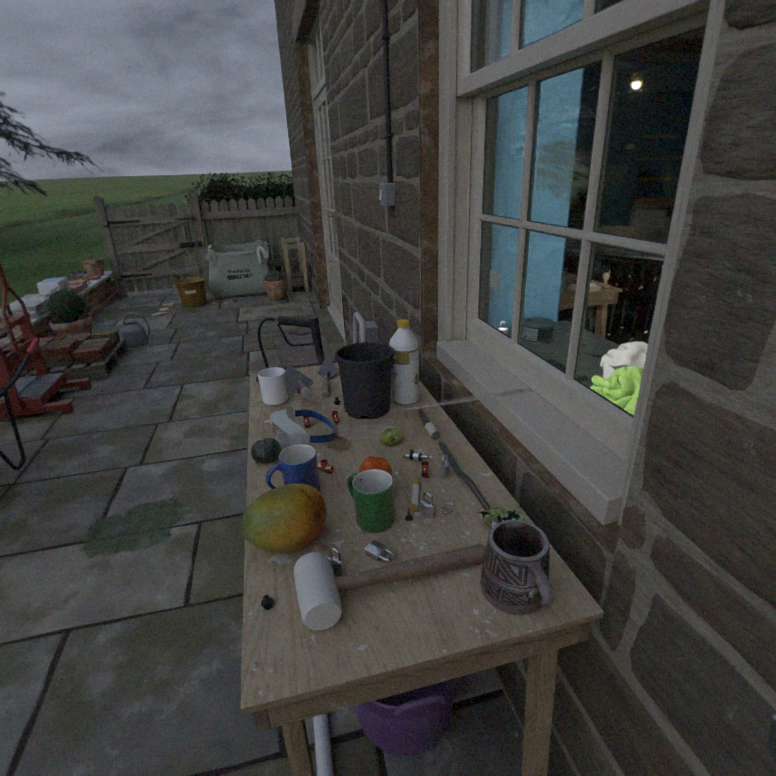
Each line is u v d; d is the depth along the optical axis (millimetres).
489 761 1189
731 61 474
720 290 519
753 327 489
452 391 1428
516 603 722
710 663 602
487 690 1358
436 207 1511
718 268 519
